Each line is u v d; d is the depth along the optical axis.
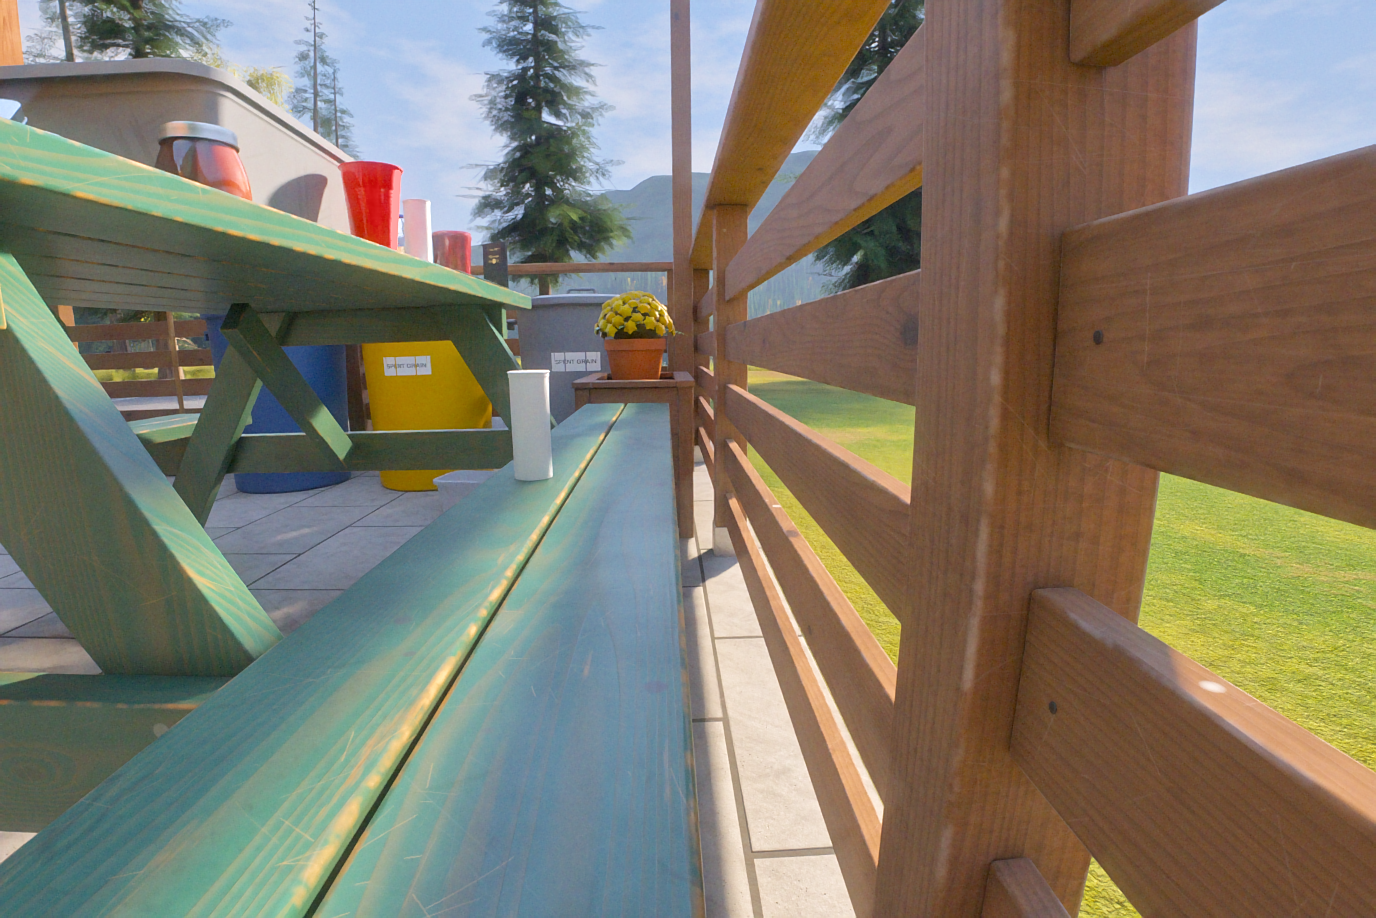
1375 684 1.040
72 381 0.365
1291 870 0.147
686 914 0.181
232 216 0.521
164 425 1.516
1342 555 1.734
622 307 1.952
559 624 0.387
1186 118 0.243
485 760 0.255
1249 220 0.160
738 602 1.531
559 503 0.705
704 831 0.788
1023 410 0.264
